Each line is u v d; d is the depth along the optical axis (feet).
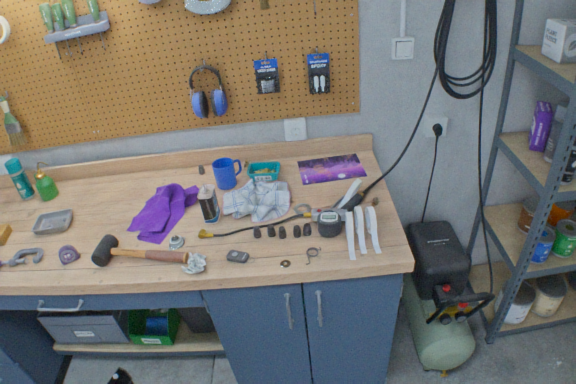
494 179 5.598
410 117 4.971
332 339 4.236
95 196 4.789
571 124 3.412
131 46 4.226
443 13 4.070
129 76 4.440
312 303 3.834
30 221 4.472
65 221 4.242
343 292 3.749
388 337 4.264
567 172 3.905
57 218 4.449
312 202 4.289
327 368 4.627
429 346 4.928
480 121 4.701
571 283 5.916
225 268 3.595
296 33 4.231
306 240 3.809
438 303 4.863
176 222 4.194
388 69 4.583
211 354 5.626
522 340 5.639
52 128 4.784
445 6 4.023
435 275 4.921
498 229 5.391
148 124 4.829
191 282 3.527
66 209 4.439
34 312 5.300
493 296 4.141
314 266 3.521
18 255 3.873
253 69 4.466
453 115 4.961
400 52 4.348
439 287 4.944
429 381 5.344
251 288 3.672
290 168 4.889
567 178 3.943
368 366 4.643
